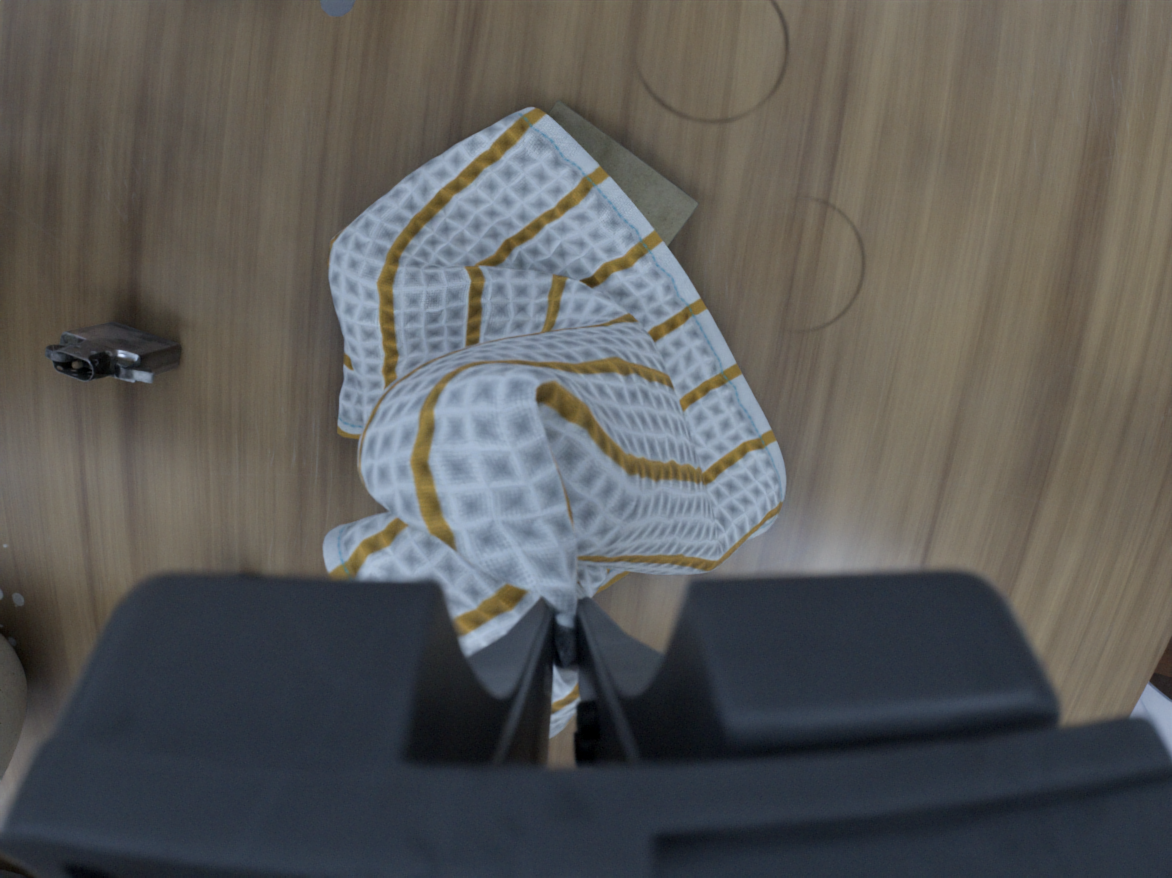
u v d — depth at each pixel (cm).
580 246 25.1
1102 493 30.1
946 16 24.2
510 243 25.2
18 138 24.0
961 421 28.8
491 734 5.8
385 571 16.5
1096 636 32.4
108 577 29.5
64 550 29.0
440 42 24.1
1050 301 27.4
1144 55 24.5
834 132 25.4
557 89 24.7
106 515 28.6
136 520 28.7
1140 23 24.1
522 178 23.5
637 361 20.5
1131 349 28.1
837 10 24.1
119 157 24.5
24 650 30.5
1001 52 24.5
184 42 23.5
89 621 30.1
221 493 28.5
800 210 26.2
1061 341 27.9
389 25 23.8
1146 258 27.0
